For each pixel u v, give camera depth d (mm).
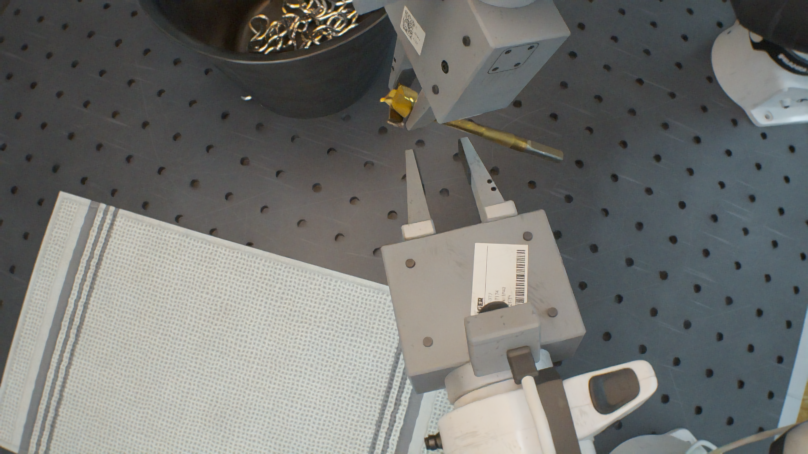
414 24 362
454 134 778
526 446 302
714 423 709
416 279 373
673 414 712
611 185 767
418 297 367
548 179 767
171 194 760
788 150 780
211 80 790
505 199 762
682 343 729
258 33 774
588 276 744
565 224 756
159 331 724
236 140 774
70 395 707
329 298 734
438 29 338
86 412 703
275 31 796
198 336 723
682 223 758
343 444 701
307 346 723
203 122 779
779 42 229
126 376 713
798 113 781
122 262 740
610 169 771
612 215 759
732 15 820
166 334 723
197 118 780
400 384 715
